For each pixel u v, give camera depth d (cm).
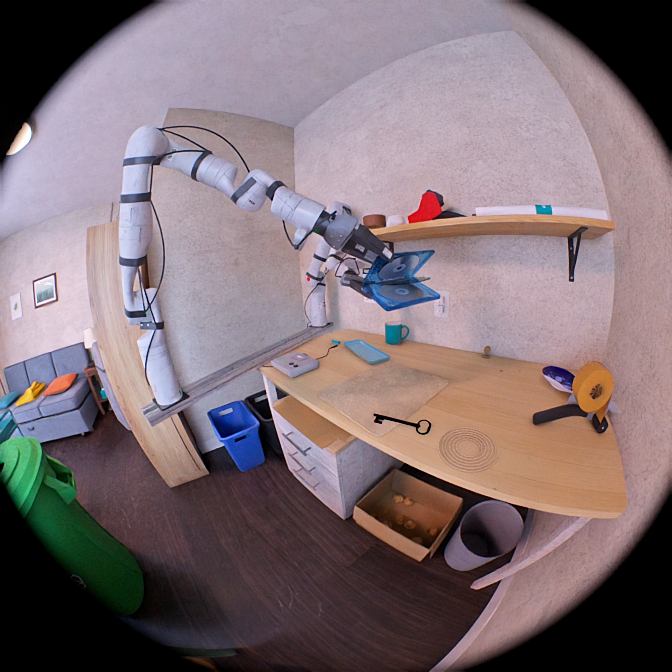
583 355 43.0
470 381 56.8
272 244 137.8
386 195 92.3
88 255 46.1
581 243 37.6
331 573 44.0
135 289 67.0
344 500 68.6
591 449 16.6
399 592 31.5
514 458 25.8
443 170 68.9
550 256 48.6
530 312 58.8
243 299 129.2
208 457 109.2
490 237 64.4
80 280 118.9
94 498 36.1
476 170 59.1
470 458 29.8
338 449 60.7
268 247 136.1
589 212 23.6
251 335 135.9
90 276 48.7
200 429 112.5
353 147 96.6
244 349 133.3
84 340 117.3
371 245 41.6
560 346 50.6
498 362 65.1
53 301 88.6
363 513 62.5
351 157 99.8
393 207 91.6
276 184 37.9
